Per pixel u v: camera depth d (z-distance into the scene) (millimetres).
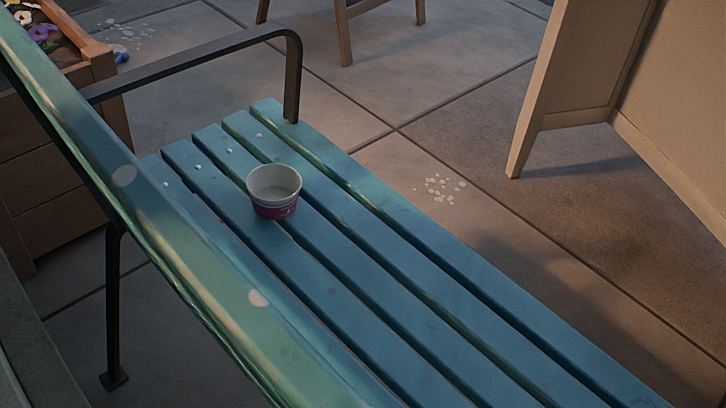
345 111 1872
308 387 221
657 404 708
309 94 1926
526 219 1589
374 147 1749
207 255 262
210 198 925
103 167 303
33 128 1088
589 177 1743
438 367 749
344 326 773
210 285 253
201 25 2224
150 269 1343
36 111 687
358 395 219
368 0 2049
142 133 1707
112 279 958
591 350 763
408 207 935
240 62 2040
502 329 782
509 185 1680
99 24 2182
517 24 2481
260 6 2185
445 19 2439
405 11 2459
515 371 738
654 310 1387
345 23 1991
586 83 1512
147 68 796
